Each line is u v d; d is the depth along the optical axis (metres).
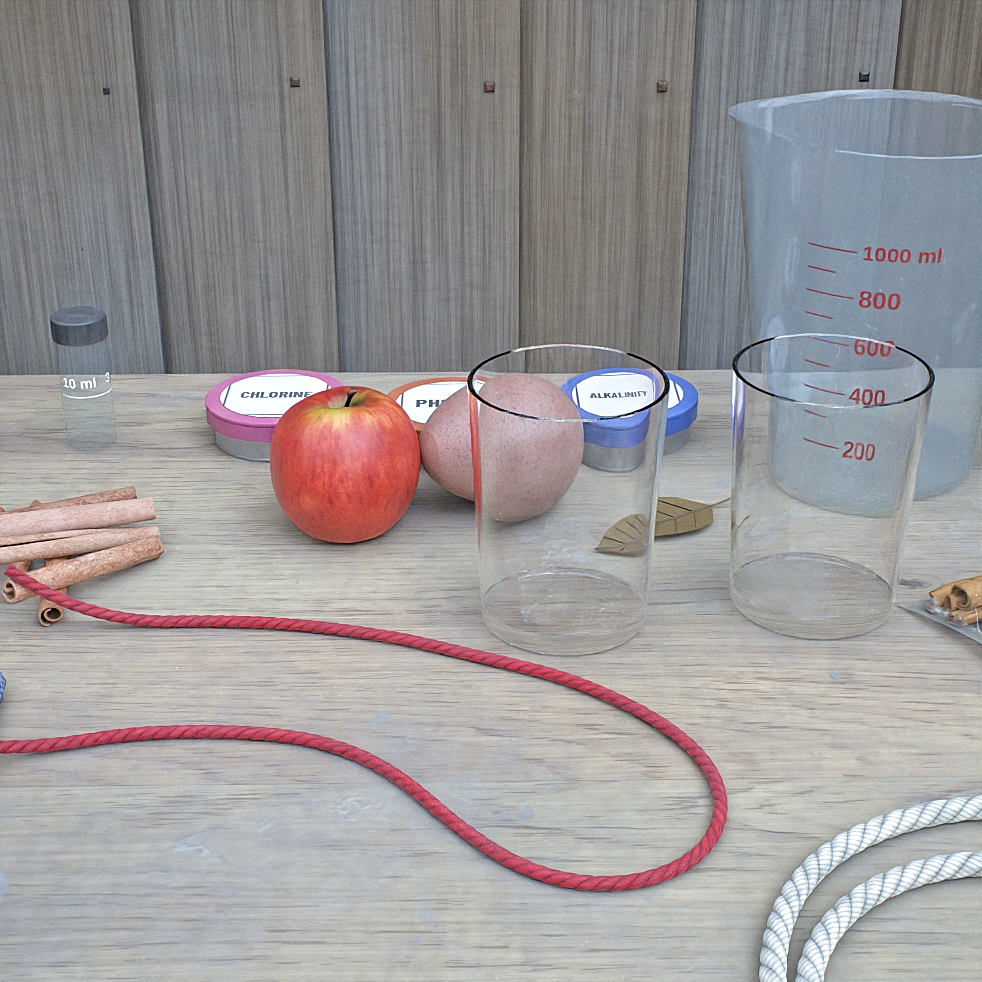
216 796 0.550
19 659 0.627
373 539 0.714
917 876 0.503
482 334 0.986
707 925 0.493
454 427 0.706
